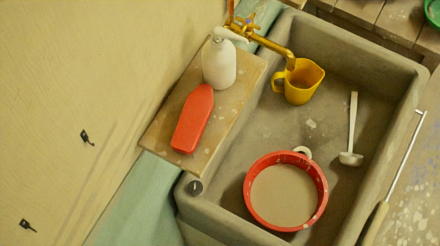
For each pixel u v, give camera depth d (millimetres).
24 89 733
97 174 1107
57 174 941
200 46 1331
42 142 844
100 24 843
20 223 890
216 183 1902
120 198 1291
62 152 922
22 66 705
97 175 1109
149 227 1655
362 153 1936
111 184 1206
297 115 1998
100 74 920
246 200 1763
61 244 1097
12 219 863
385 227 2434
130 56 996
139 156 1283
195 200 1632
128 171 1269
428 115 2646
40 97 780
